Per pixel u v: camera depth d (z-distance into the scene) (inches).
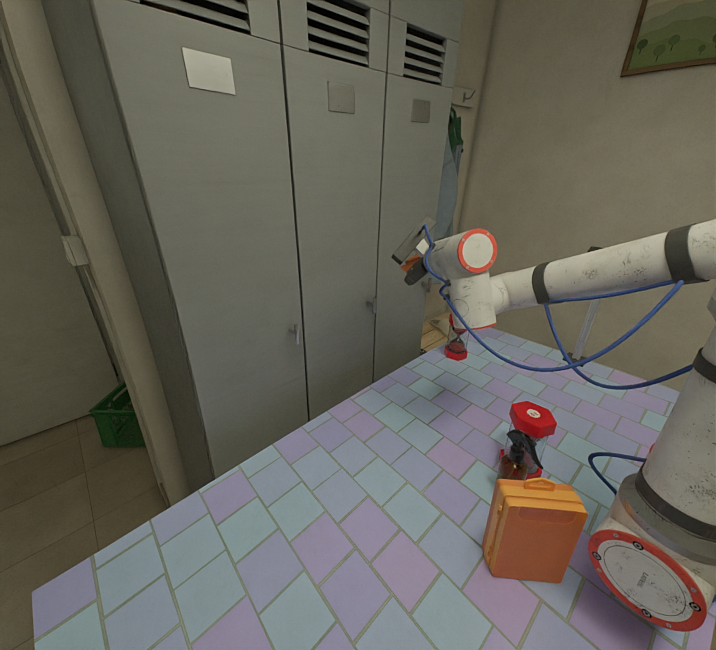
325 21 27.11
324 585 22.07
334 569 22.86
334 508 26.60
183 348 27.94
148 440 55.73
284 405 36.95
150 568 23.21
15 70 34.77
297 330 32.74
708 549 15.42
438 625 20.38
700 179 54.68
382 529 25.18
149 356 44.11
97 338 76.24
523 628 20.37
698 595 15.56
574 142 64.81
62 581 22.70
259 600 21.44
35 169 62.14
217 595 21.73
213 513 26.45
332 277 35.72
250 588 22.00
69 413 77.86
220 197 25.40
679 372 17.08
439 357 47.33
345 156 31.98
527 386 41.35
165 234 23.74
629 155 59.83
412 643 19.66
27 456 69.91
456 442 32.83
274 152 27.16
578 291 22.07
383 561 23.30
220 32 22.50
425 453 31.52
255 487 28.35
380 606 21.13
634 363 67.42
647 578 17.16
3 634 43.84
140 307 39.99
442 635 19.99
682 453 15.33
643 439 33.95
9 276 64.46
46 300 68.79
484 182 78.72
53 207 66.80
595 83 60.69
